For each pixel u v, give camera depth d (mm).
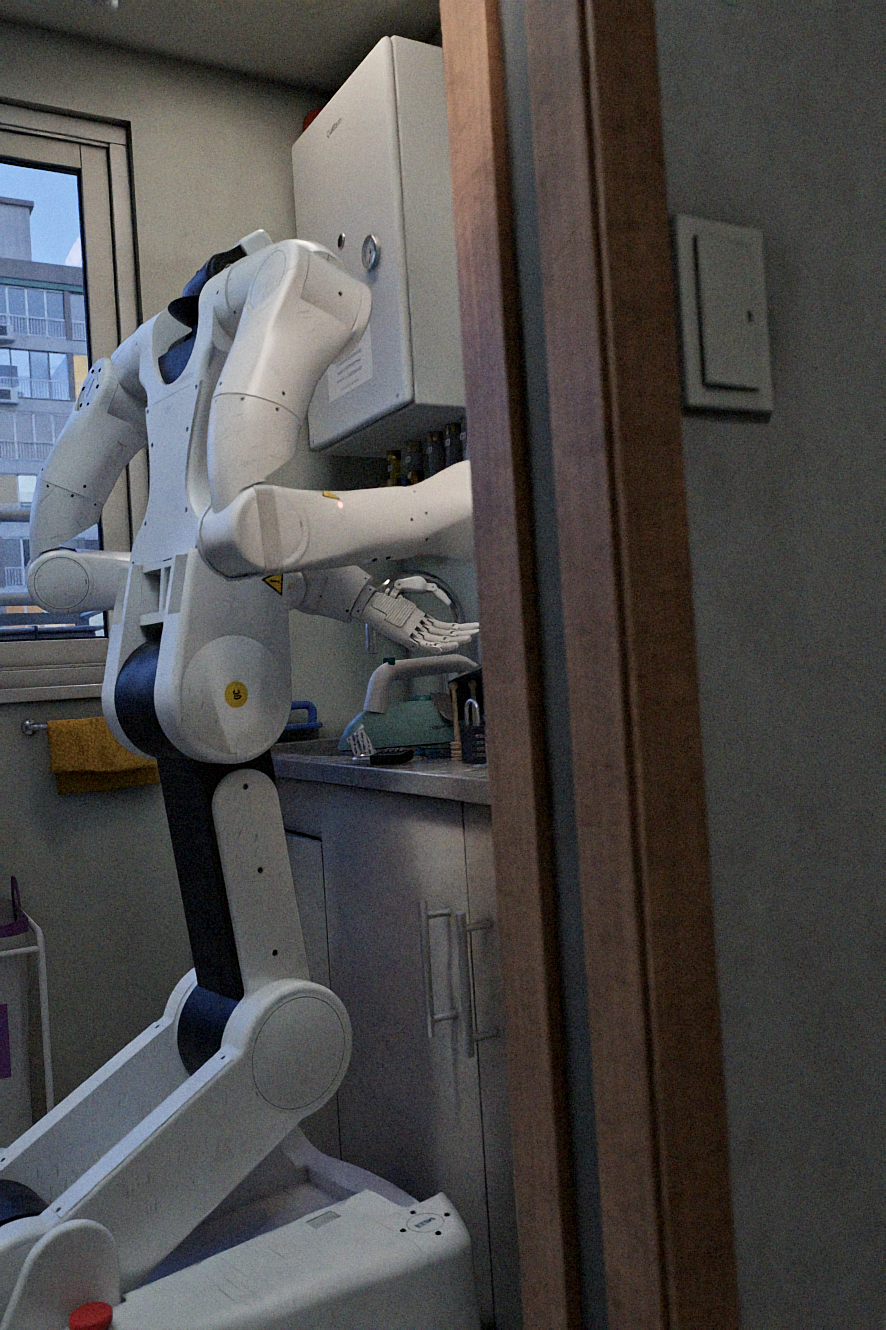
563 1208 737
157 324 1369
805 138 751
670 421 667
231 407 1075
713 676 690
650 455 658
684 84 698
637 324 657
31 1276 1035
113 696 1303
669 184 688
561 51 670
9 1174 1212
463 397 1985
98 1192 1106
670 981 650
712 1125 661
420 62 1967
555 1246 742
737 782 697
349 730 1674
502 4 741
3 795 2071
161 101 2274
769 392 714
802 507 736
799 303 742
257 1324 1064
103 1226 1085
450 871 1370
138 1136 1152
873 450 773
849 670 752
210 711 1212
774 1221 698
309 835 1873
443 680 2253
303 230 2275
